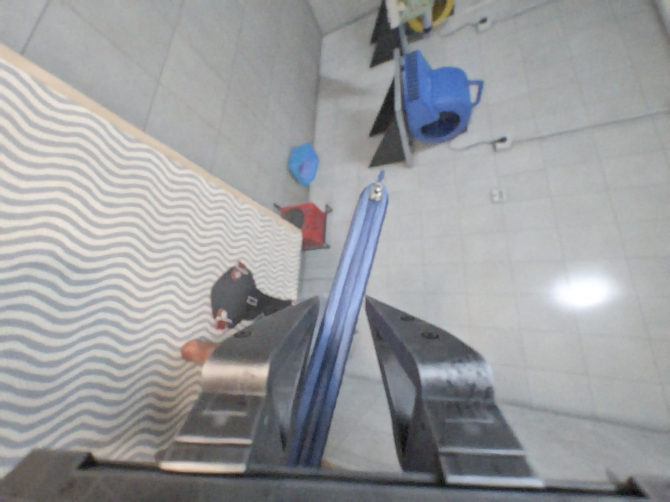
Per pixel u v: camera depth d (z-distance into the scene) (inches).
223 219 14.08
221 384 2.62
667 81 53.15
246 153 60.34
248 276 14.58
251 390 2.60
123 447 9.12
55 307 7.73
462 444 2.10
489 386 2.46
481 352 54.92
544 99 62.95
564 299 51.17
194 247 12.28
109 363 8.89
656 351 43.94
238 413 2.41
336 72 99.66
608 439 37.46
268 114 69.60
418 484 1.99
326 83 100.55
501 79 69.21
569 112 59.73
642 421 42.57
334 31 107.08
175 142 43.68
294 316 4.04
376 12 98.65
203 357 10.43
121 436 9.07
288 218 66.62
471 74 73.59
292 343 3.51
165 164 11.20
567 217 54.54
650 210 49.04
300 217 64.91
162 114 41.84
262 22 69.57
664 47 54.94
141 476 2.00
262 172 65.60
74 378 8.03
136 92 38.30
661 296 45.40
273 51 73.79
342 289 5.02
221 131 53.49
